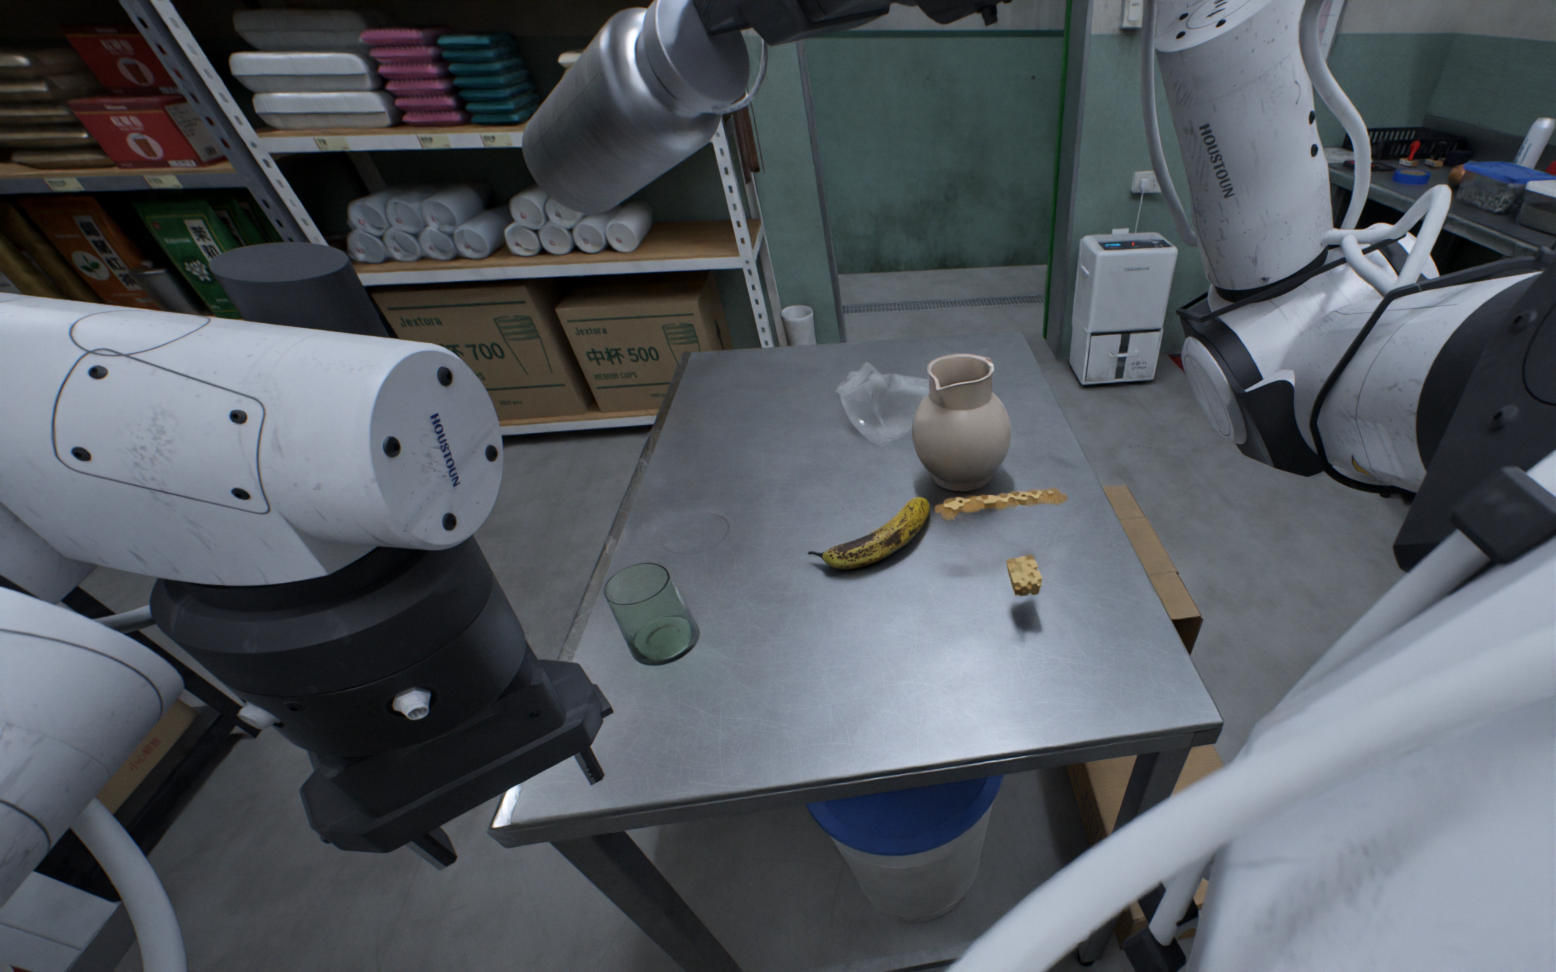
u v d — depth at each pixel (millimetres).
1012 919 74
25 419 162
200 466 170
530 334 2260
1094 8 2229
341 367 175
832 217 3753
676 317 2301
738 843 1362
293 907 1264
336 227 2300
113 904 1196
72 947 1136
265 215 2094
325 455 172
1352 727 70
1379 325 284
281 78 1728
